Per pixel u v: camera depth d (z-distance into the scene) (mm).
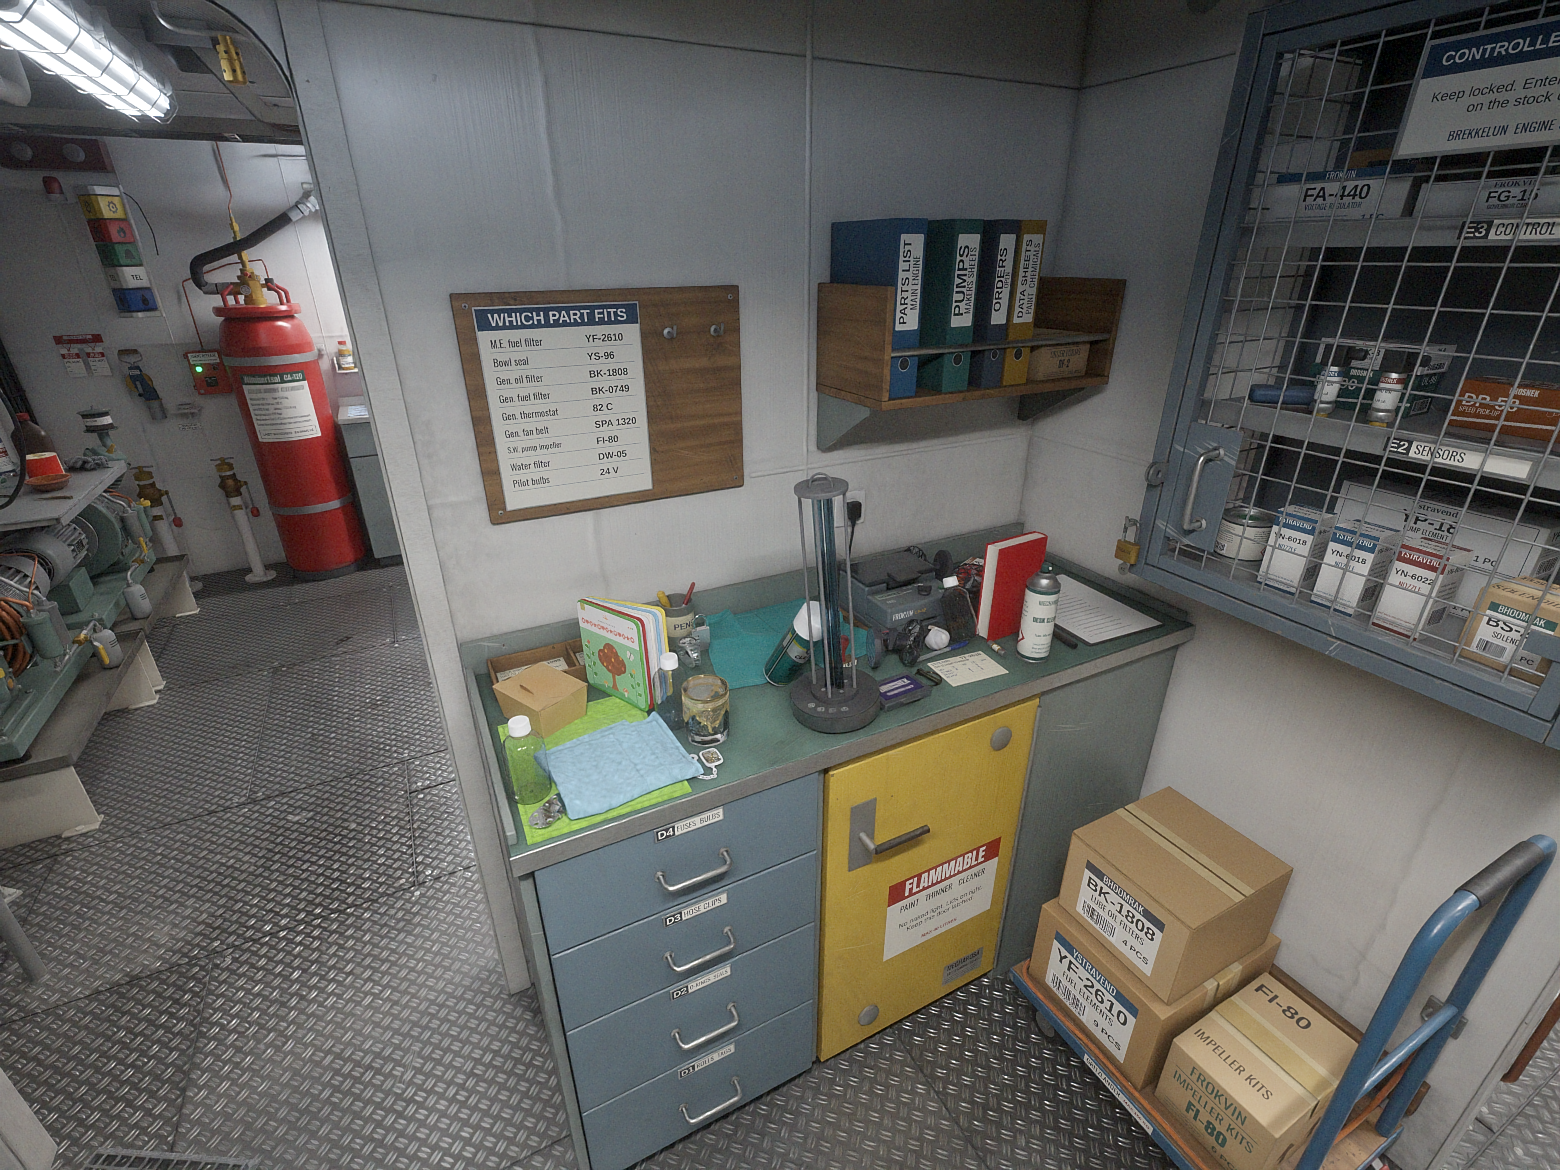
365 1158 1481
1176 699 1691
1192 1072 1328
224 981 1845
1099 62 1551
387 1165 1470
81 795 2307
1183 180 1444
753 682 1399
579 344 1301
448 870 2172
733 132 1305
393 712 2924
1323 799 1440
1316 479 1329
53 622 2374
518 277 1233
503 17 1096
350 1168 1465
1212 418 1188
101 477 2799
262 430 3745
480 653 1421
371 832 2318
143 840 2294
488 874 1640
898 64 1397
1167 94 1438
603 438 1383
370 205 1105
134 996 1810
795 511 1668
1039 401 1791
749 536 1636
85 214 3358
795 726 1273
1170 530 1258
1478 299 1086
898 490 1785
